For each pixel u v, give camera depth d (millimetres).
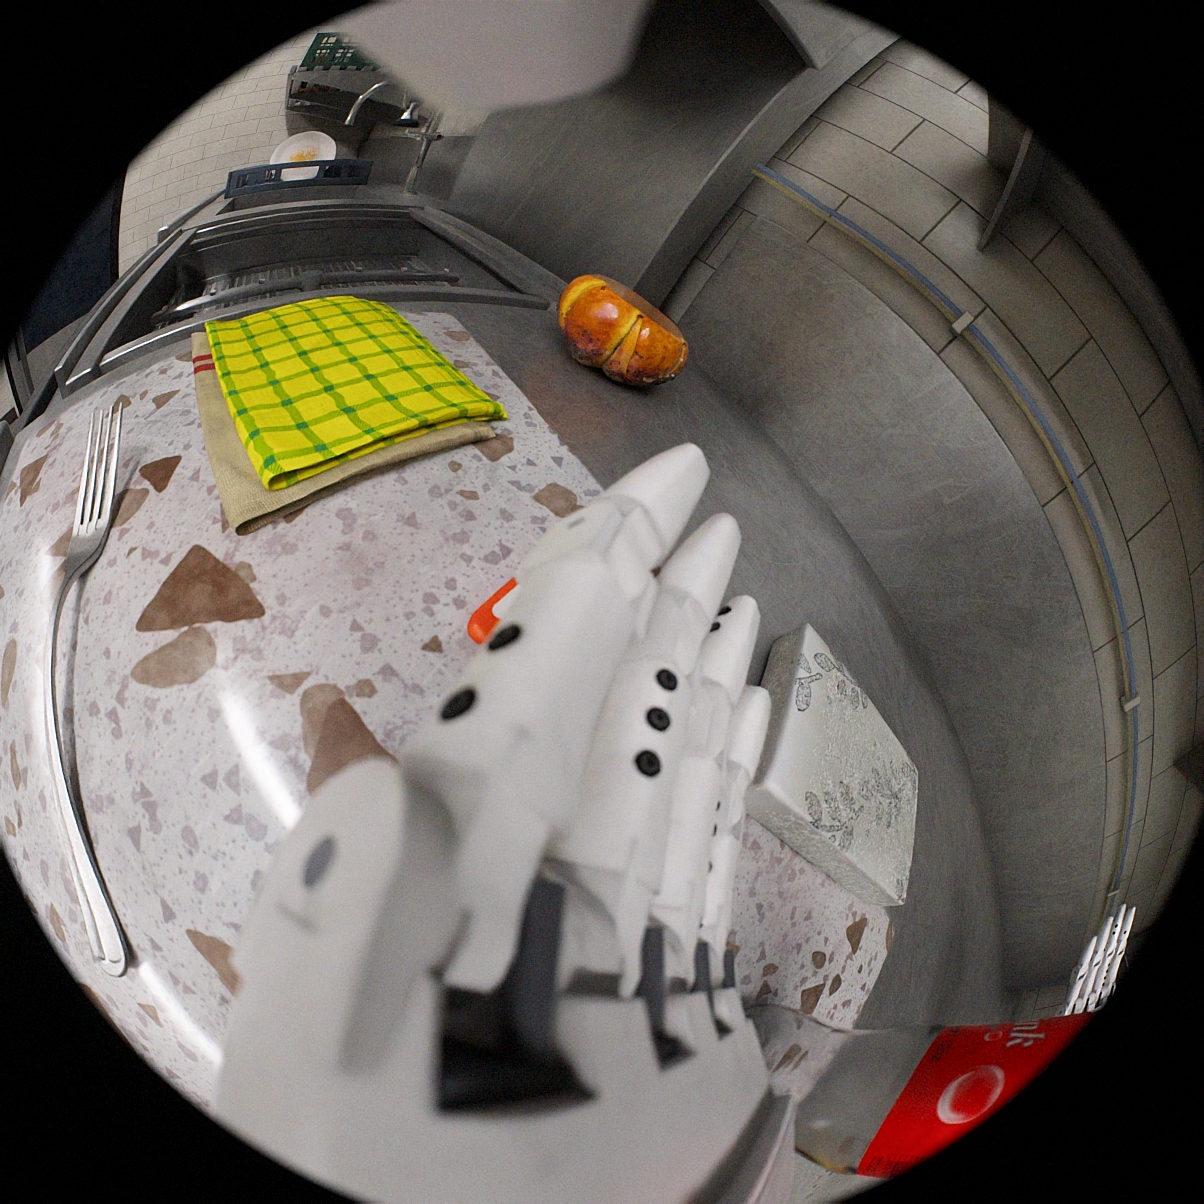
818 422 346
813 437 358
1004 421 201
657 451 234
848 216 203
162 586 67
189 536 78
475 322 224
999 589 253
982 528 252
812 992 96
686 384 343
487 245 376
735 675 72
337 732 84
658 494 54
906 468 295
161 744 51
